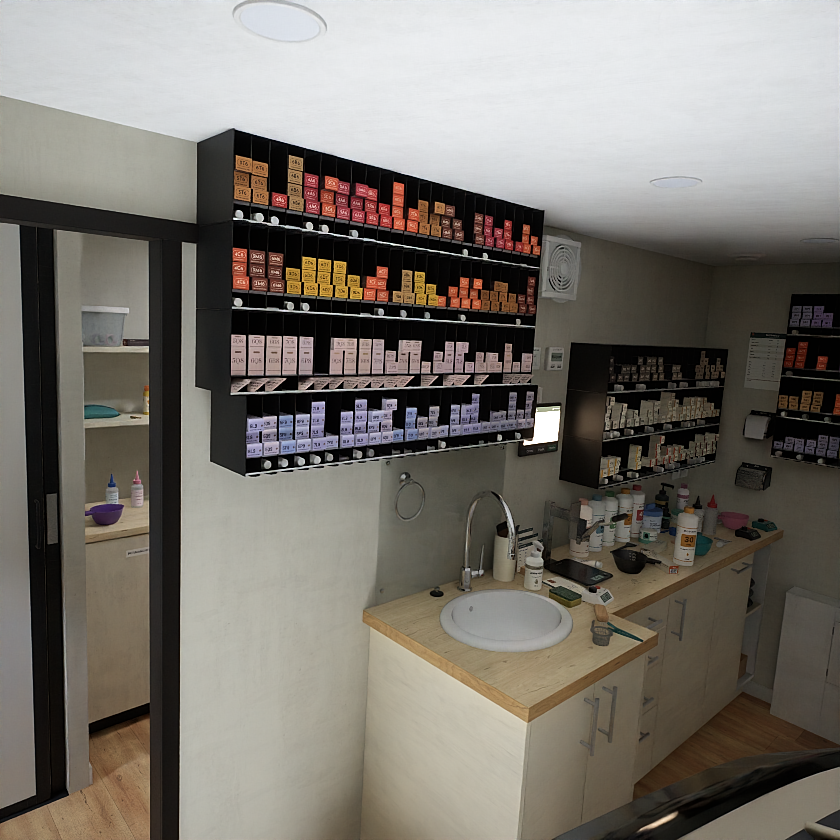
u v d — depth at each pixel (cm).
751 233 230.8
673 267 307.7
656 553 262.4
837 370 288.7
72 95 120.6
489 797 171.3
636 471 284.3
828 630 295.9
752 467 326.7
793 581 315.8
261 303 148.7
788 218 199.8
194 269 152.6
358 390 167.3
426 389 186.9
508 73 99.0
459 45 90.1
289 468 156.3
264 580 177.6
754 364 323.7
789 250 266.9
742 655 331.3
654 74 96.3
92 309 266.6
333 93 111.9
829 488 302.3
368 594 204.4
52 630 230.8
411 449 186.4
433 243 182.3
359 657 205.5
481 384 201.6
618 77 98.2
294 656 188.1
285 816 194.1
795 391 300.5
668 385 290.6
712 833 12.7
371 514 200.6
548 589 228.1
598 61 92.8
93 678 266.4
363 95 112.1
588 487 283.6
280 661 185.0
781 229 219.5
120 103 123.8
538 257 210.4
